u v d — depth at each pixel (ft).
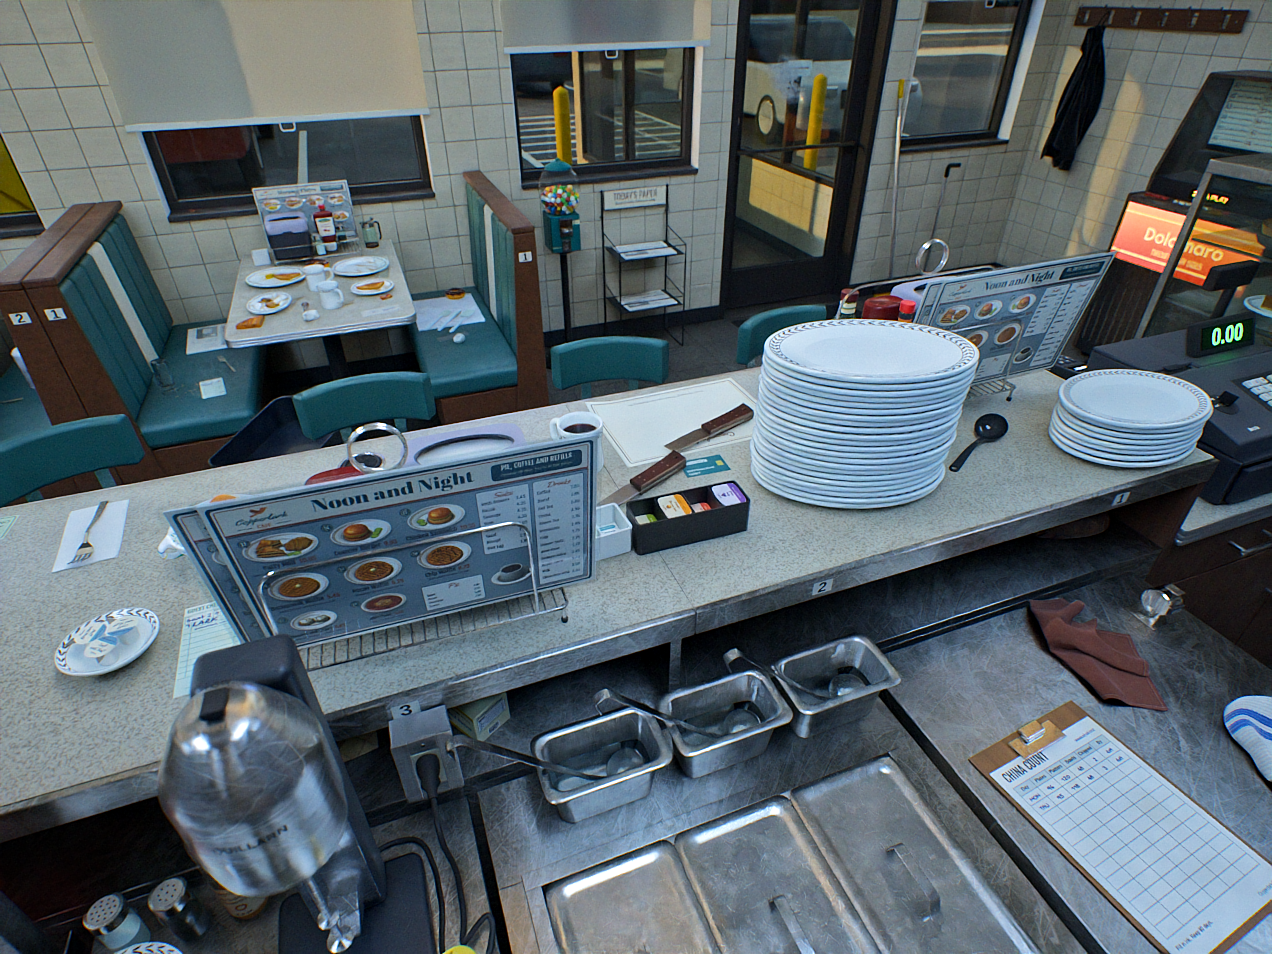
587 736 3.257
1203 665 3.897
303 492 2.425
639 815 3.218
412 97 11.131
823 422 3.658
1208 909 2.861
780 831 3.134
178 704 2.906
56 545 3.746
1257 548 5.101
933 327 4.288
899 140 14.332
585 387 6.854
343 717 2.862
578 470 2.781
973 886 2.936
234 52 10.067
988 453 4.406
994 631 4.113
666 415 4.824
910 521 3.855
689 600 3.375
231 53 10.061
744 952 2.743
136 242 10.762
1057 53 14.865
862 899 2.887
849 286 16.207
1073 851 3.056
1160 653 3.969
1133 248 12.405
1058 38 14.742
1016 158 15.987
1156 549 4.695
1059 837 3.106
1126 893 2.914
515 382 10.325
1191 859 3.024
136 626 3.133
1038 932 2.797
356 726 2.914
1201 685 3.786
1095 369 5.517
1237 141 11.800
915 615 4.222
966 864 2.998
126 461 5.568
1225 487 4.788
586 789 2.971
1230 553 5.303
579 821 3.197
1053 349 4.922
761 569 3.548
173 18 9.646
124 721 2.840
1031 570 4.537
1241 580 5.657
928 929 2.805
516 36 11.194
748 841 3.099
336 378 10.197
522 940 2.800
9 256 10.447
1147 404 4.302
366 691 2.952
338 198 11.139
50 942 2.722
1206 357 5.345
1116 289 12.832
